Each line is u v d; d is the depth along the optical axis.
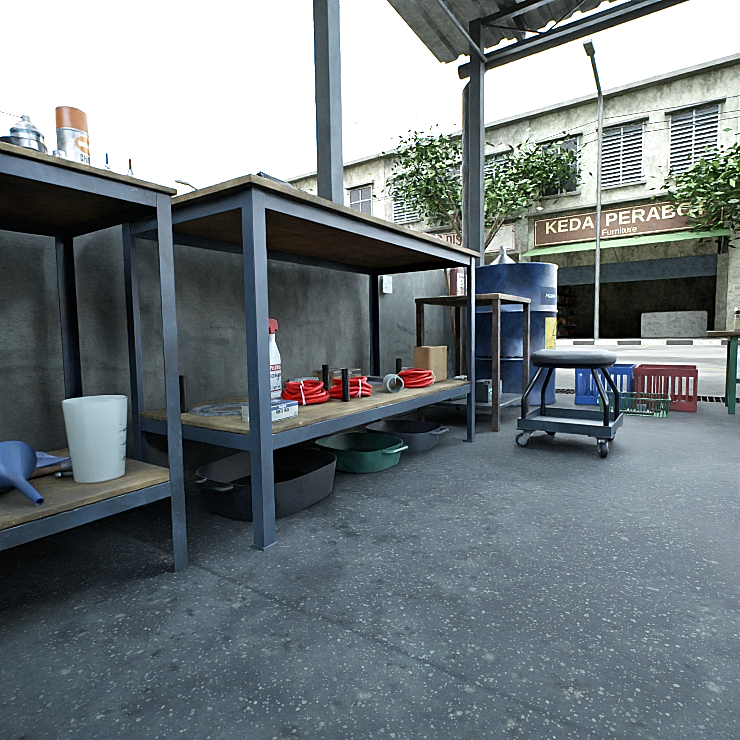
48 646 0.719
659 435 2.062
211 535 1.109
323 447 1.640
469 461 1.701
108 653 0.701
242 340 1.679
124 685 0.636
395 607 0.806
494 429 2.194
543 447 1.885
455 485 1.439
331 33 2.080
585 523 1.141
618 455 1.748
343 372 1.435
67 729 0.566
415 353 1.930
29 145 0.737
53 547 1.059
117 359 1.315
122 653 0.701
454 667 0.660
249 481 1.433
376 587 0.870
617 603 0.807
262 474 1.016
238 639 0.728
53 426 1.187
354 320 2.231
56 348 1.188
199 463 1.545
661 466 1.600
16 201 0.933
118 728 0.567
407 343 2.653
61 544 1.074
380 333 2.421
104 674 0.658
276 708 0.593
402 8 3.534
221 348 1.605
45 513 0.748
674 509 1.220
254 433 1.018
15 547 1.062
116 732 0.561
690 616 0.767
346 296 2.175
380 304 2.413
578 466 1.616
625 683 0.625
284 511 1.203
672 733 0.547
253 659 0.683
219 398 1.604
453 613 0.786
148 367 1.391
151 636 0.739
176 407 0.929
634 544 1.026
